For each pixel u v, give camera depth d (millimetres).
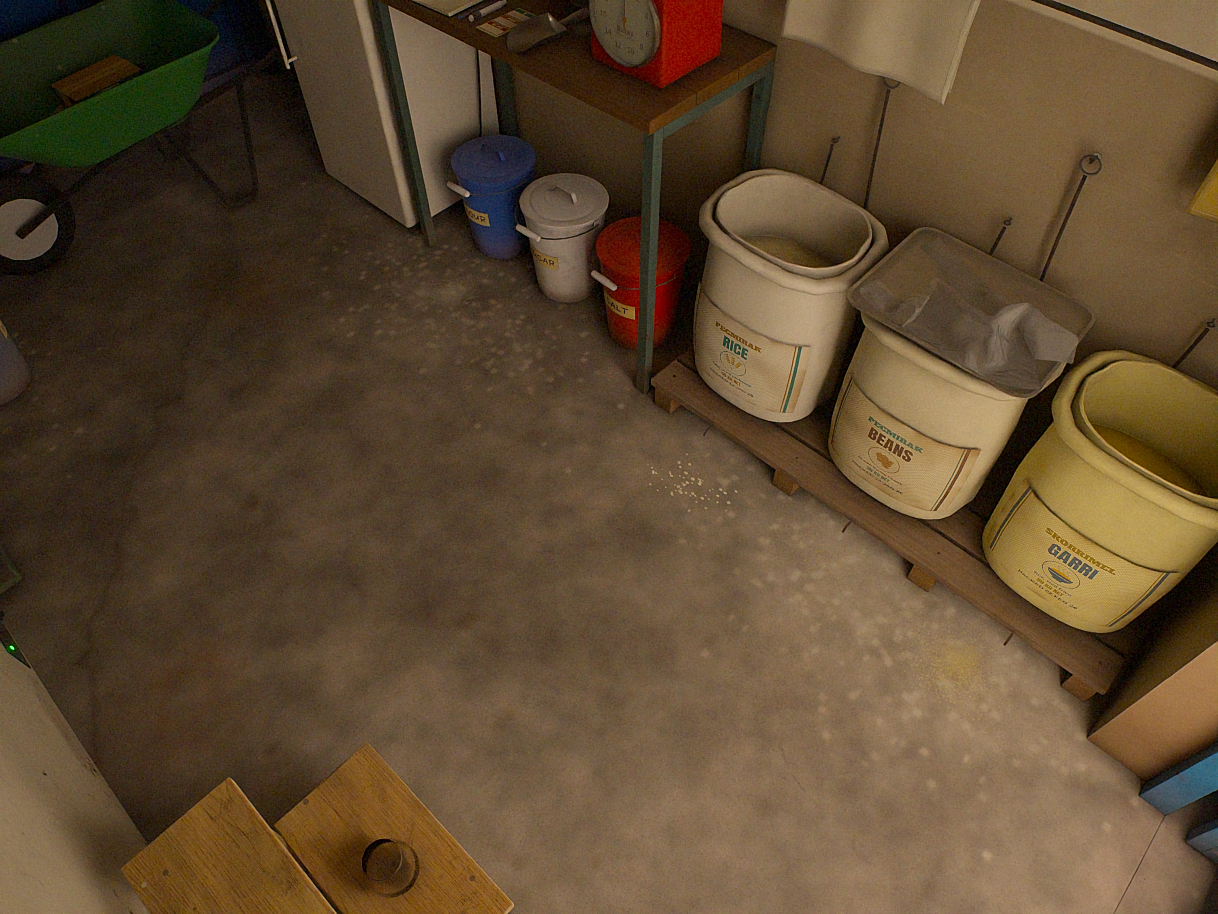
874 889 1599
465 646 1912
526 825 1678
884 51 1614
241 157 3082
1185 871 1602
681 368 2285
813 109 1902
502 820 1684
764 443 2129
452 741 1781
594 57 1811
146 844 1590
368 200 2831
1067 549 1640
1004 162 1657
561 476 2195
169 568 2036
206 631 1935
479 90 2604
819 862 1630
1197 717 1500
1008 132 1614
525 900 1594
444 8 1955
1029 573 1761
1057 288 1741
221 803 1225
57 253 2701
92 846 1311
